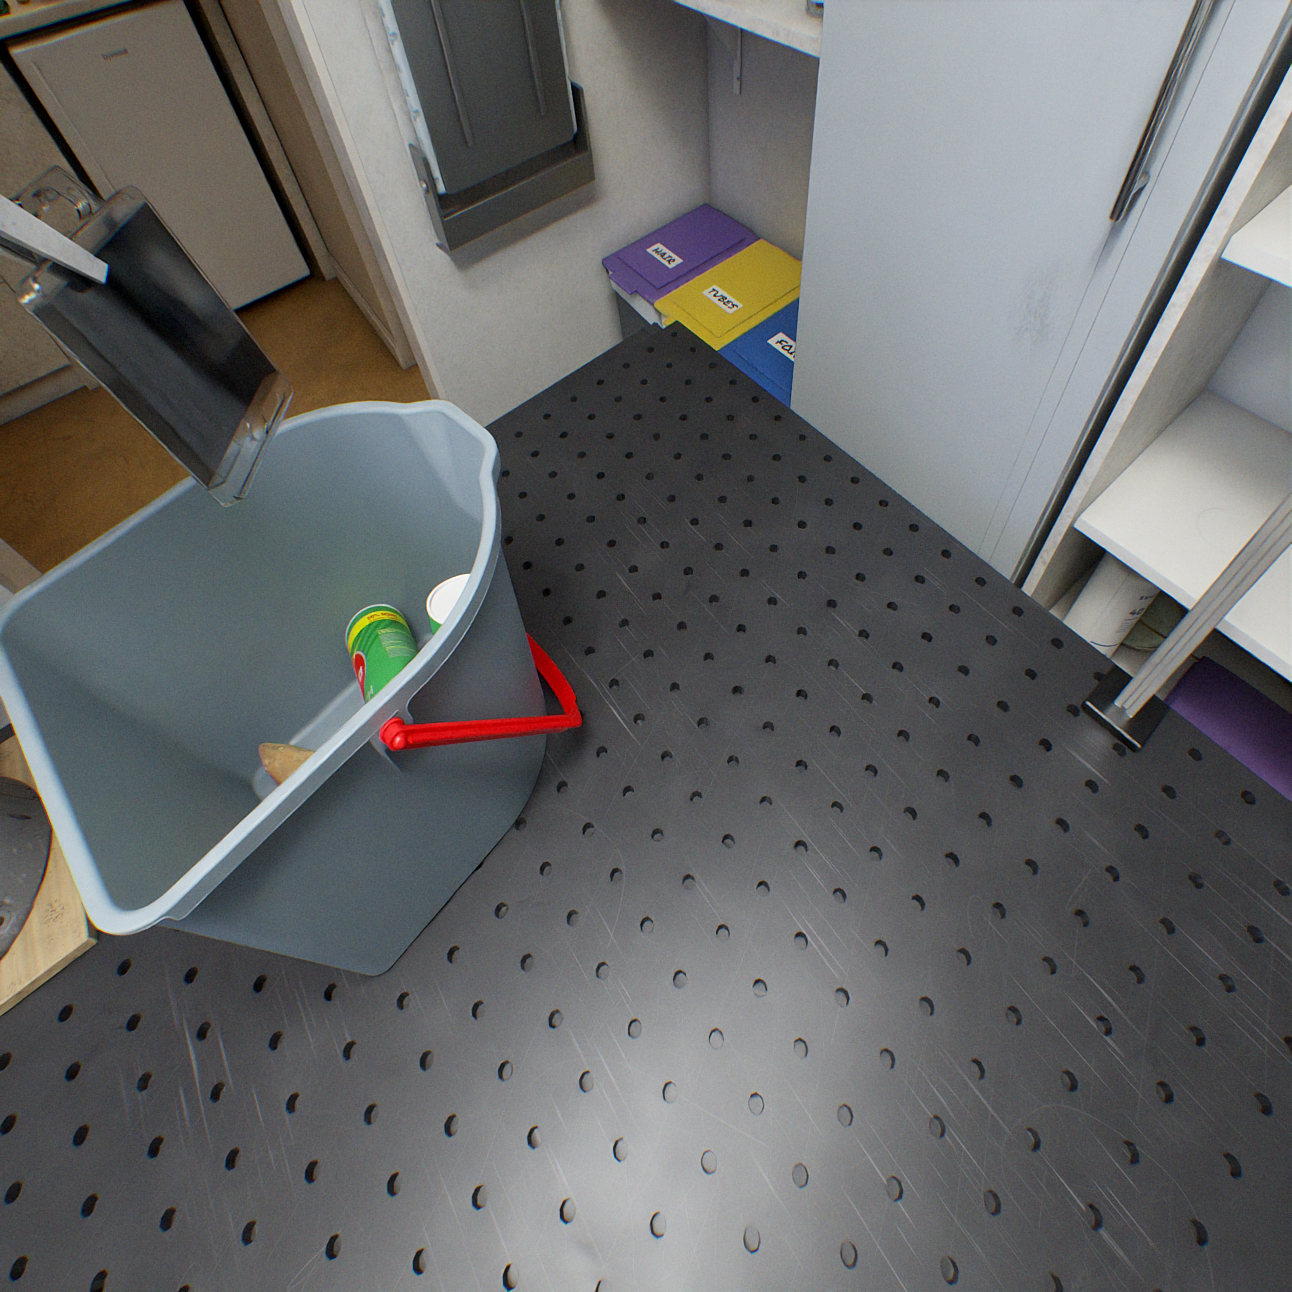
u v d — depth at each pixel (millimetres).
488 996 548
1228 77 483
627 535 810
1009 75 603
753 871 586
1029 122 607
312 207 2474
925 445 896
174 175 2232
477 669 475
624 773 644
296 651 645
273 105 2142
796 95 1267
